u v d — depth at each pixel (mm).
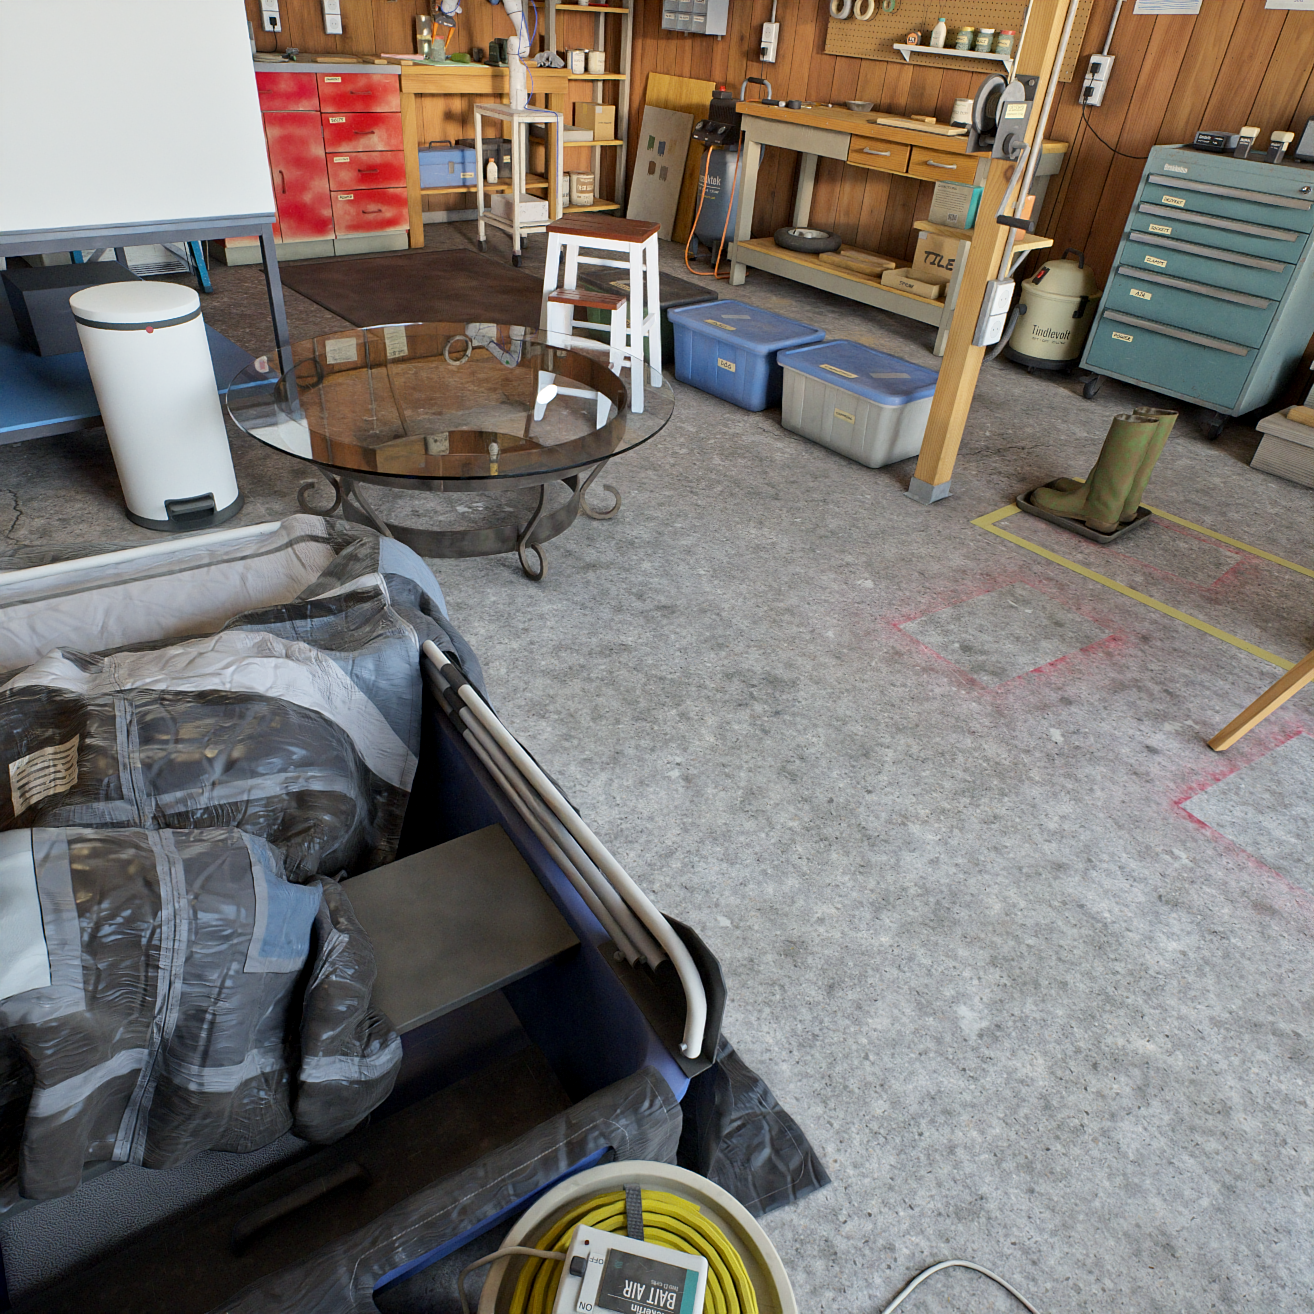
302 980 1125
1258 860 1880
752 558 2762
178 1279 1041
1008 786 2012
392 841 1537
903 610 2578
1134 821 1949
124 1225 1114
